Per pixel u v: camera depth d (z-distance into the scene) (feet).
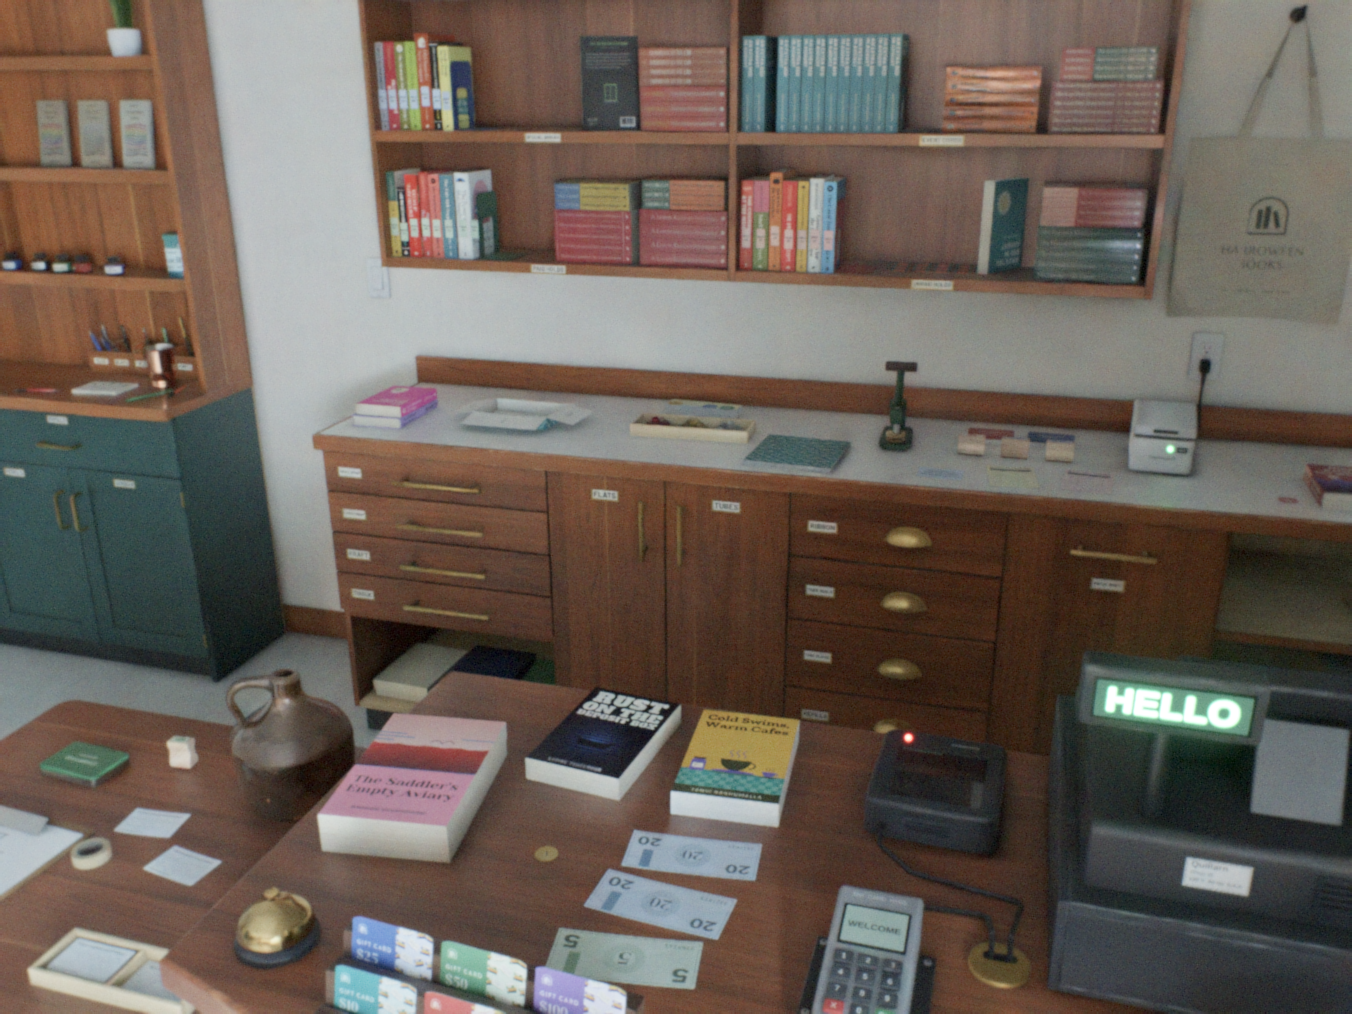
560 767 4.824
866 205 9.770
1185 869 3.575
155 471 11.248
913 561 8.779
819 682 9.347
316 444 9.898
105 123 11.453
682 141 9.242
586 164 10.341
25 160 11.956
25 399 11.331
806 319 10.269
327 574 12.715
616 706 5.271
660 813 4.675
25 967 4.641
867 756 5.052
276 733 5.463
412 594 10.210
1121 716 3.530
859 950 3.718
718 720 5.143
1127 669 3.489
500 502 9.644
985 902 4.159
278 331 11.868
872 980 3.604
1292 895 3.504
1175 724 3.490
